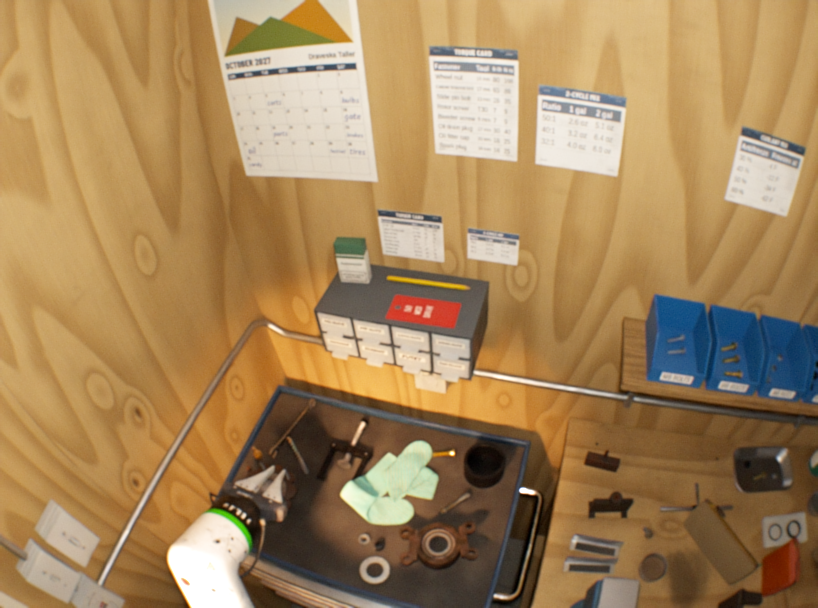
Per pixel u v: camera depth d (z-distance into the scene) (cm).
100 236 66.2
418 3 58.7
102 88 58.4
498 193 76.8
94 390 68.5
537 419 113.6
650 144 61.7
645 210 69.2
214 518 67.4
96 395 69.0
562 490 95.4
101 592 61.9
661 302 77.7
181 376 92.0
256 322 114.4
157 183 77.0
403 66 66.5
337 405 123.7
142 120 69.4
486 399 114.2
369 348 90.1
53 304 58.2
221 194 96.0
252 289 113.9
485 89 65.2
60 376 60.7
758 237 63.3
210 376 101.9
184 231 87.0
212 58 73.5
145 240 76.9
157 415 85.4
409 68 66.5
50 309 57.7
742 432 94.0
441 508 101.2
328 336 89.4
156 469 85.5
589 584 78.7
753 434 93.1
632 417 102.6
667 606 71.0
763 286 68.5
